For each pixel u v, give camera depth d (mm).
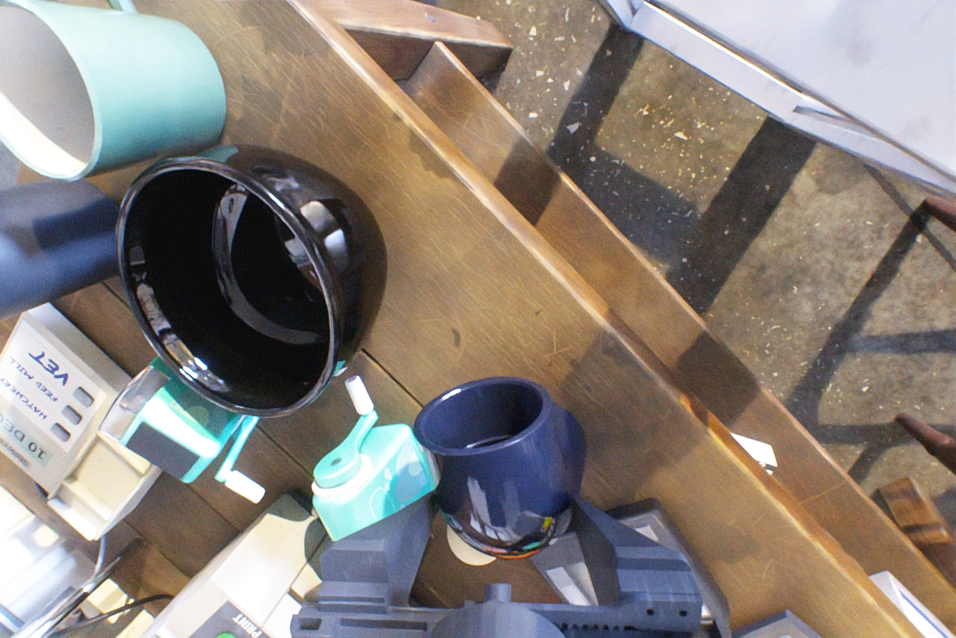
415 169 305
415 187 310
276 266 360
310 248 250
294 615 220
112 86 251
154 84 272
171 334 327
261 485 488
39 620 602
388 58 544
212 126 320
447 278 329
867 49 219
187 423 355
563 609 201
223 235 358
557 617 202
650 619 198
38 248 339
